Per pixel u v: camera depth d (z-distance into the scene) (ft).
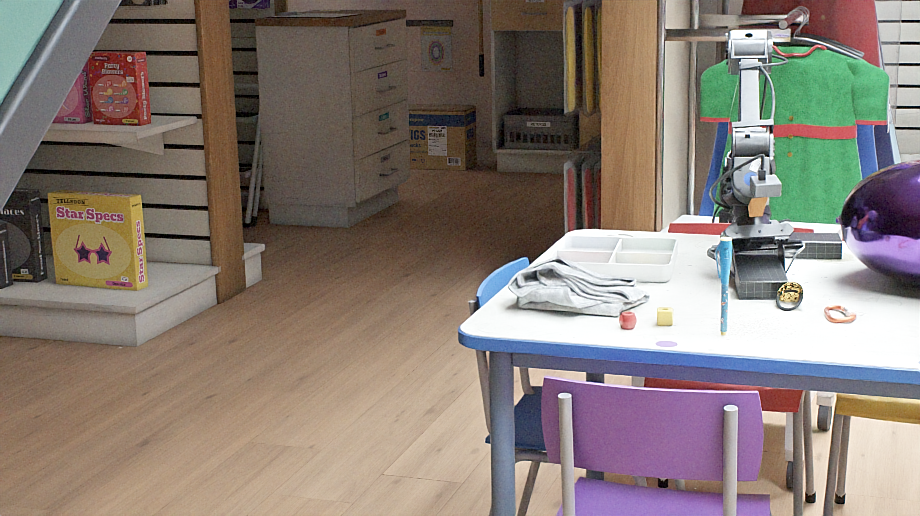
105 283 13.981
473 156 23.181
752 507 6.744
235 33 19.252
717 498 6.890
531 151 22.251
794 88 14.279
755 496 6.874
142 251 13.895
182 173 14.694
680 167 15.263
